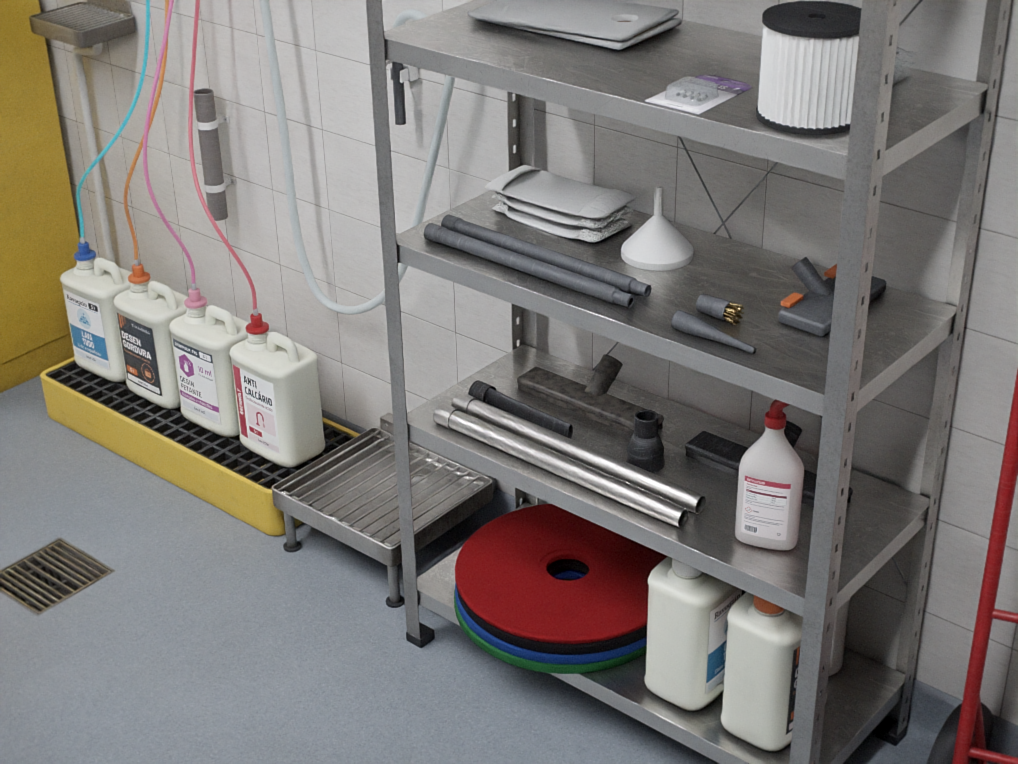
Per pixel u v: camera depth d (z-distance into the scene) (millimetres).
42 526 3465
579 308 2422
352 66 3127
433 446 2800
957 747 2480
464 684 2978
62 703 2951
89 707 2940
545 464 2657
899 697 2758
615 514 2558
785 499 2406
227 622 3156
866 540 2482
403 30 2500
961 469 2554
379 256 3307
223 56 3384
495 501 3375
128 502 3542
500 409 2798
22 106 3771
